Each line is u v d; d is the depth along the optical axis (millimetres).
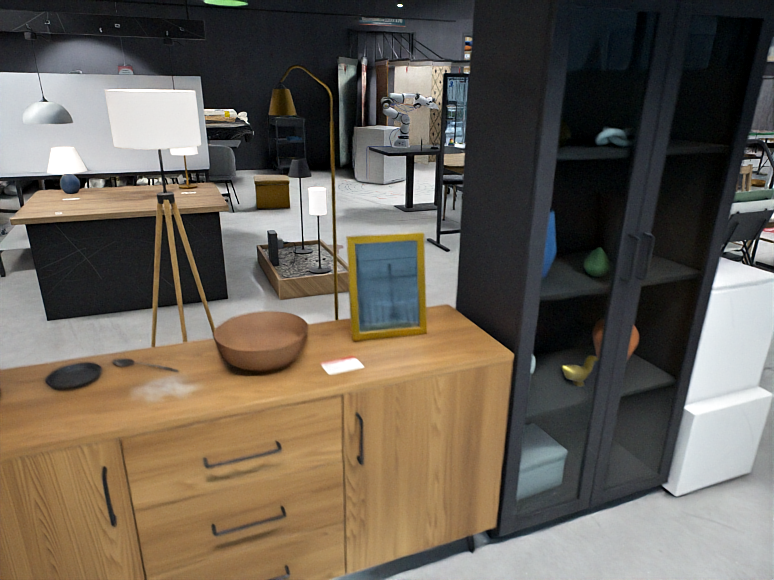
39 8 8231
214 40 9206
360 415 1513
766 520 2128
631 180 1620
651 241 1681
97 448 1267
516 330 1674
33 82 4202
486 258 1783
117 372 1511
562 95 1436
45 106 3575
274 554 1562
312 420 1460
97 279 3792
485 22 1628
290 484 1502
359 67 10202
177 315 3879
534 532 2051
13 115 4223
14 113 4221
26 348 3385
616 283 1736
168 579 1458
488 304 1807
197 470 1382
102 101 4409
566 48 1395
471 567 1900
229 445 1392
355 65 9945
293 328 1642
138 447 1303
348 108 9715
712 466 2235
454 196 5460
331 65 10032
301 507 1542
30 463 1222
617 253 1704
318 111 10217
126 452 1296
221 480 1417
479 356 1624
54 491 1263
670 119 1596
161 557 1427
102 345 3433
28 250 5273
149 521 1379
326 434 1491
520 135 1537
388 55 10354
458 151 5312
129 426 1279
